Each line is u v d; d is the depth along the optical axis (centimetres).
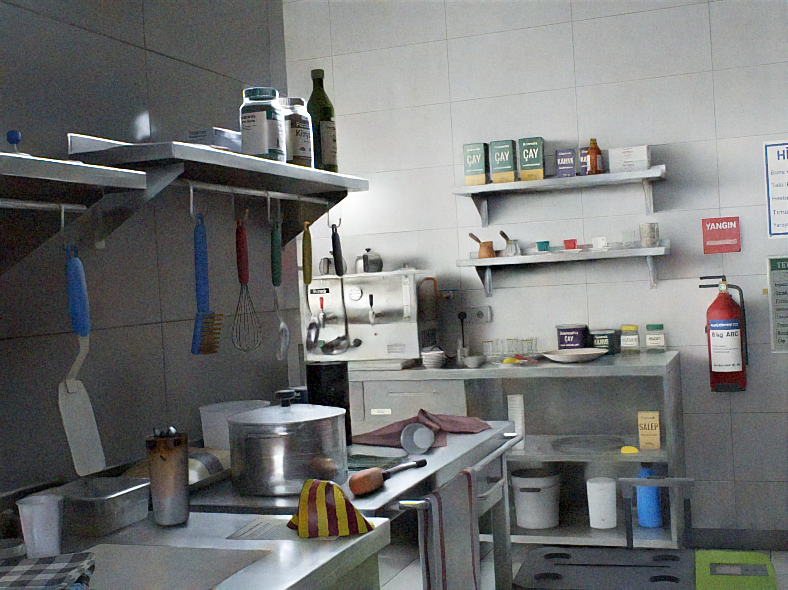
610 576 257.2
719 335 428.1
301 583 132.6
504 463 262.0
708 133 442.7
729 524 444.8
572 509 459.3
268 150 227.1
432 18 485.1
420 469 203.8
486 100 477.1
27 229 170.7
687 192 446.6
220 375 244.2
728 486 444.4
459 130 482.1
